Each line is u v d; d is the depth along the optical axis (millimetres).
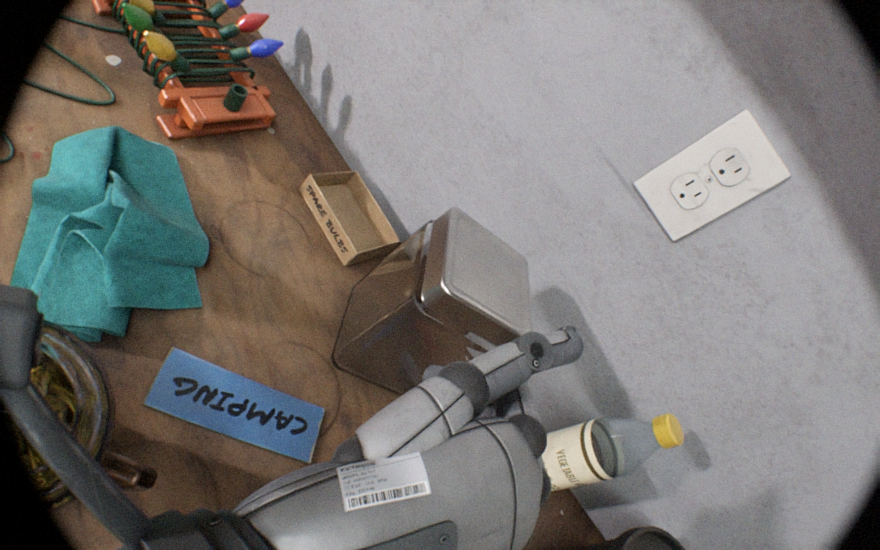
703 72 330
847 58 268
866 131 278
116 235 282
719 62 321
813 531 390
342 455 125
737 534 441
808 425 369
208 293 349
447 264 311
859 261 309
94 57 366
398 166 523
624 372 456
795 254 336
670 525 485
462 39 428
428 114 478
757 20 296
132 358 284
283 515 102
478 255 350
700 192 357
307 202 477
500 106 432
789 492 396
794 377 365
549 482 148
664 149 367
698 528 466
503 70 418
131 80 388
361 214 529
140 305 295
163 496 256
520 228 465
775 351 368
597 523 543
